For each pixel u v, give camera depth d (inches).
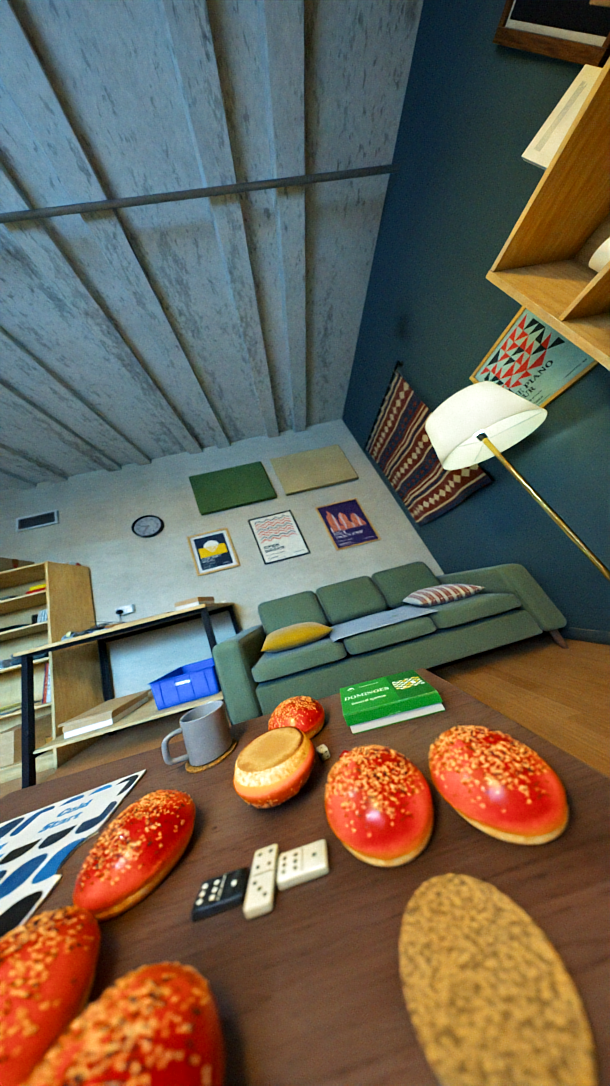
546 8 24.60
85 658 70.09
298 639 48.22
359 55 35.10
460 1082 4.23
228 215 44.60
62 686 61.37
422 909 6.51
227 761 15.99
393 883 7.34
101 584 83.32
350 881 7.68
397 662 44.02
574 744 25.36
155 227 45.10
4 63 29.25
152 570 84.87
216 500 91.62
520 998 4.86
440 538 76.95
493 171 33.10
